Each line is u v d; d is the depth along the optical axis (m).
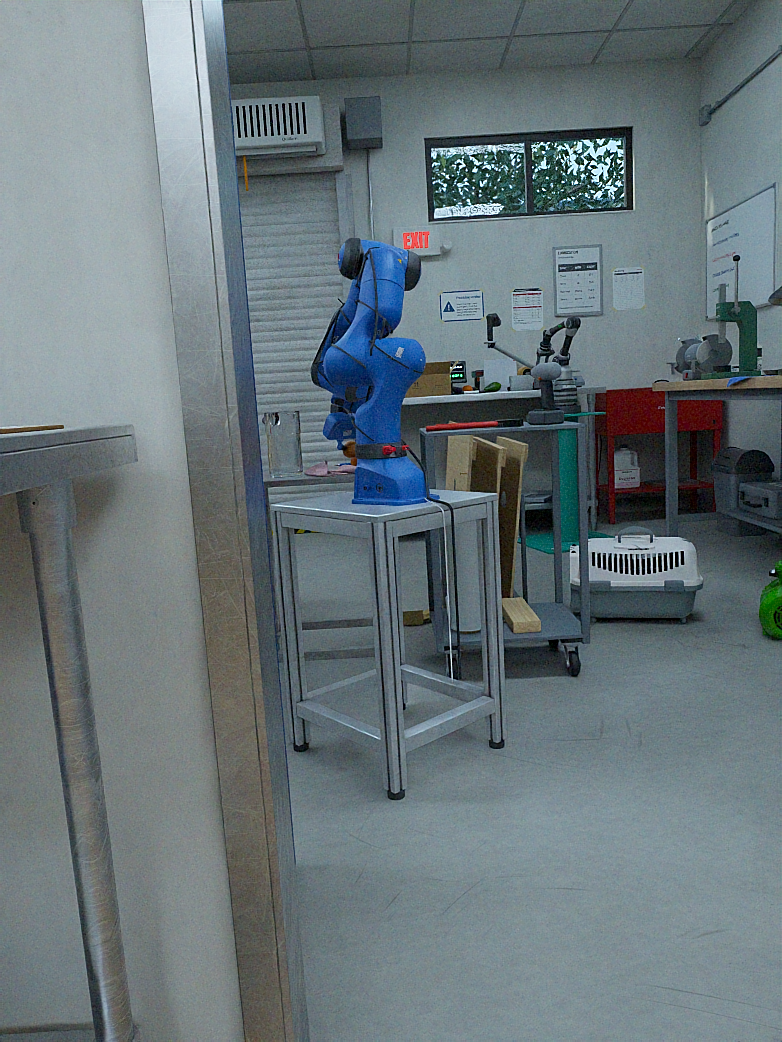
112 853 0.956
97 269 0.853
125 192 0.841
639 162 5.306
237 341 0.886
